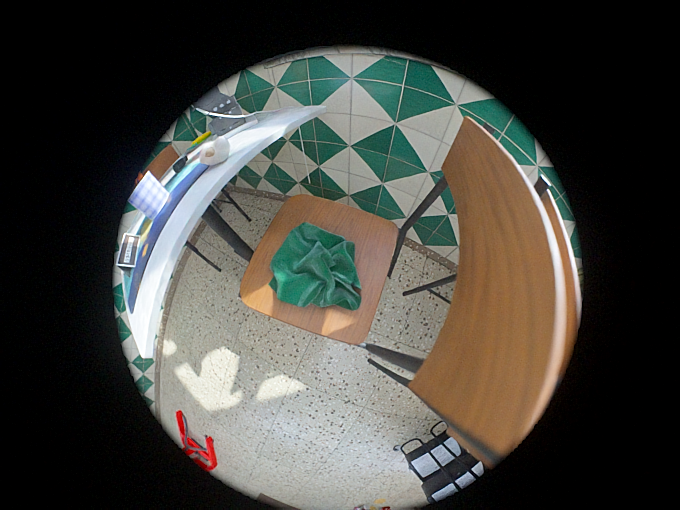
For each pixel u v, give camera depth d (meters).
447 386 0.093
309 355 0.787
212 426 0.560
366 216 0.477
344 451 0.607
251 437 0.590
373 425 0.672
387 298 0.871
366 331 0.392
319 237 0.416
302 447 0.605
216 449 0.474
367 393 0.734
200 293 0.853
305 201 0.493
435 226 0.687
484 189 0.131
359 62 0.132
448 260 0.856
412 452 0.462
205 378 0.688
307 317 0.399
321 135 0.460
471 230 0.167
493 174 0.106
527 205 0.061
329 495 0.425
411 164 0.458
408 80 0.155
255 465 0.489
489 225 0.125
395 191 0.621
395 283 0.893
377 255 0.444
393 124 0.329
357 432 0.657
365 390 0.739
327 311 0.403
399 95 0.215
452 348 0.124
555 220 0.062
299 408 0.697
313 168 0.662
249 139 0.201
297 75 0.184
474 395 0.061
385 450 0.605
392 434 0.647
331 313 0.402
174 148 0.317
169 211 0.153
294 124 0.227
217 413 0.614
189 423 0.508
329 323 0.396
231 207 1.049
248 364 0.753
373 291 0.418
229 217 1.020
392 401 0.718
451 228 0.637
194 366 0.701
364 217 0.476
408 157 0.434
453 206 0.526
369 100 0.264
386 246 0.451
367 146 0.458
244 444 0.556
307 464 0.553
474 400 0.058
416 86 0.165
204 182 0.167
